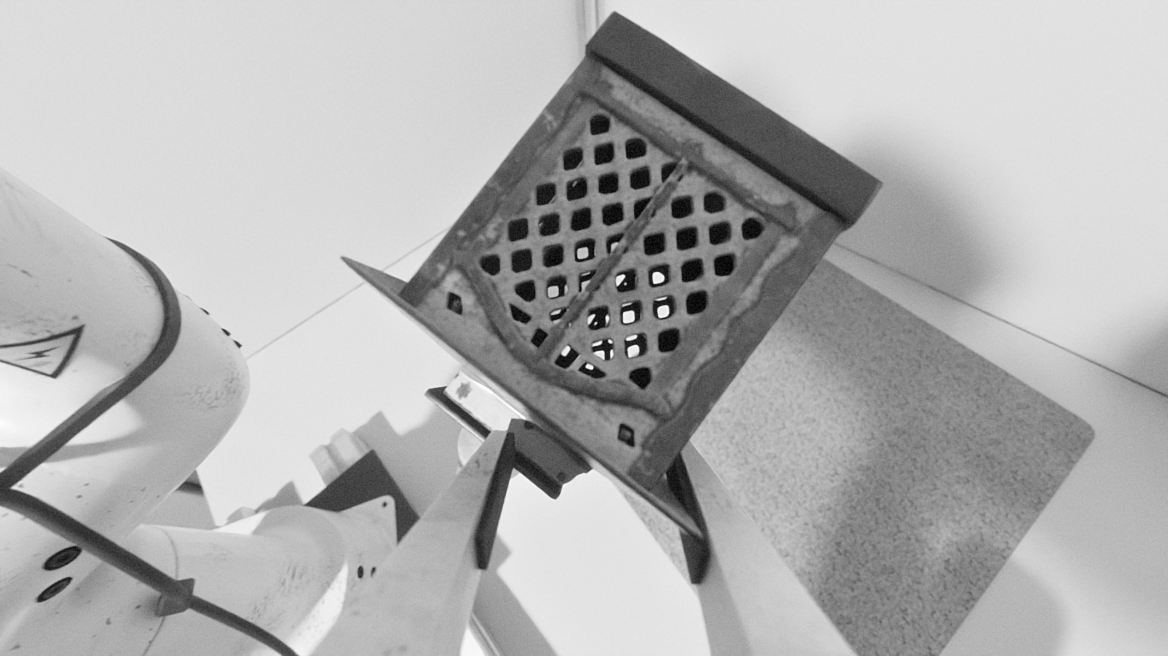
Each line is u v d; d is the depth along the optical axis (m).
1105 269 0.363
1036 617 0.303
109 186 0.338
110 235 0.355
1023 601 0.309
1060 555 0.324
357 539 0.284
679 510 0.082
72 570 0.128
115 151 0.329
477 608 0.338
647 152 0.090
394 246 0.577
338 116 0.431
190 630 0.175
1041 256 0.391
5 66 0.269
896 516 0.347
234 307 0.467
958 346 0.434
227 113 0.365
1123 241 0.343
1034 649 0.293
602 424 0.085
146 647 0.159
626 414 0.085
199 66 0.335
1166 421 0.375
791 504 0.360
